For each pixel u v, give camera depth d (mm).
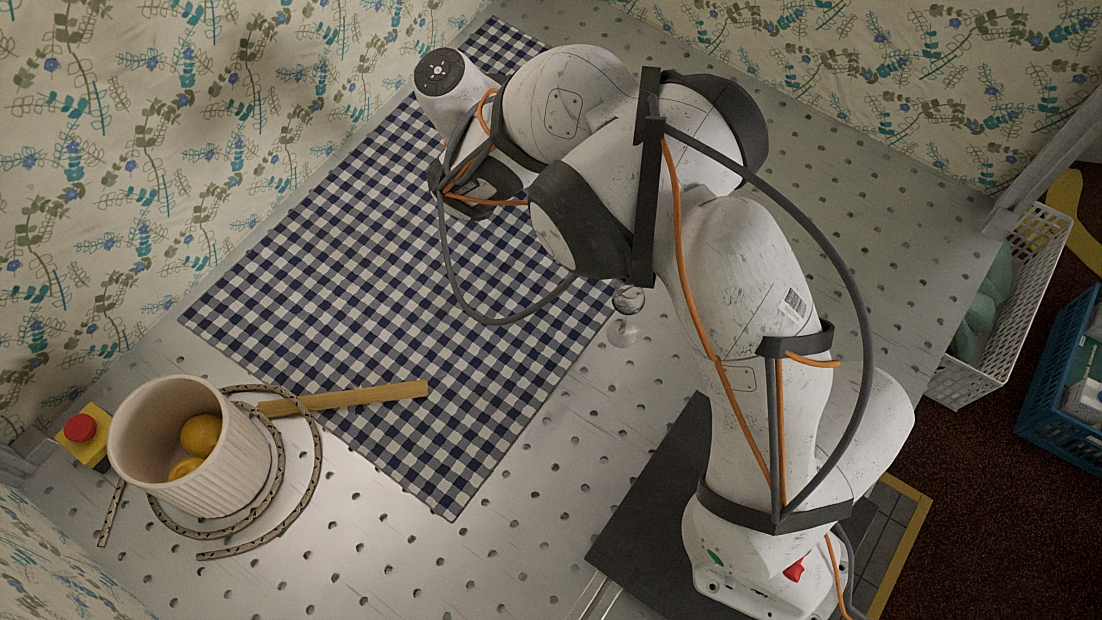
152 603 1068
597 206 621
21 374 1082
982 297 2008
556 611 1066
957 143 1329
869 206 1363
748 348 627
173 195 1141
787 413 662
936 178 1390
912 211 1359
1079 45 1088
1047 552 1859
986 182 1354
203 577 1084
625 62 1509
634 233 619
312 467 1153
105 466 1140
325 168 1394
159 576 1084
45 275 1027
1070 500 1914
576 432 1179
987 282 2037
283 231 1334
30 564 873
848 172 1395
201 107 1097
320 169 1393
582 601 1034
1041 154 1217
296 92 1243
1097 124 1115
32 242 984
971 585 1825
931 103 1301
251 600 1070
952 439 1982
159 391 1042
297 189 1374
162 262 1195
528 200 665
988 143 1293
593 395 1205
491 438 1173
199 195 1185
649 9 1522
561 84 676
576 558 1097
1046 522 1891
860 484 732
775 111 1457
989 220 1324
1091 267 2201
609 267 642
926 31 1209
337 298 1277
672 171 612
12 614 709
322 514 1123
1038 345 2100
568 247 638
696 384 1214
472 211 970
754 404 661
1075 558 1853
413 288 1286
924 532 1879
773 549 697
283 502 1130
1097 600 1812
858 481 729
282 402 1177
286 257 1311
